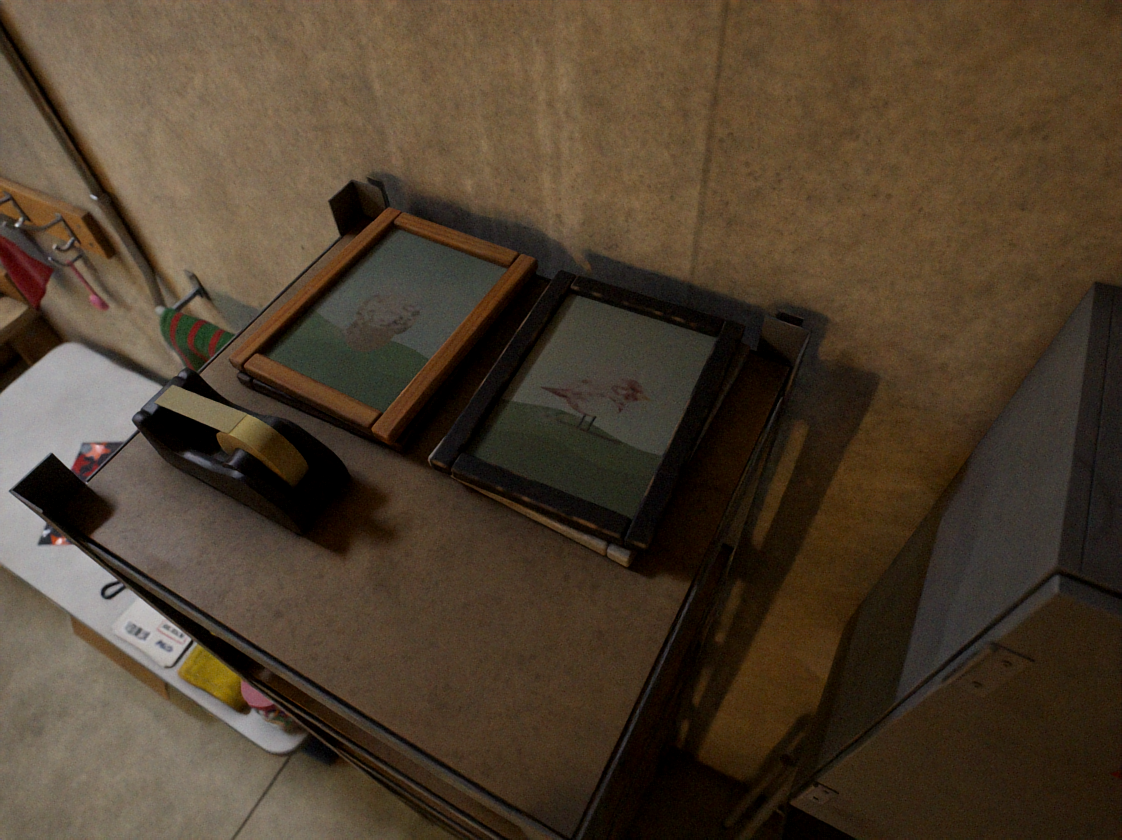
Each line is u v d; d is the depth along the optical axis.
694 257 0.610
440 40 0.573
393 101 0.648
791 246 0.554
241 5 0.652
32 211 1.231
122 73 0.824
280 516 0.511
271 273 1.002
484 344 0.628
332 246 0.724
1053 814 0.507
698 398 0.553
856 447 0.681
